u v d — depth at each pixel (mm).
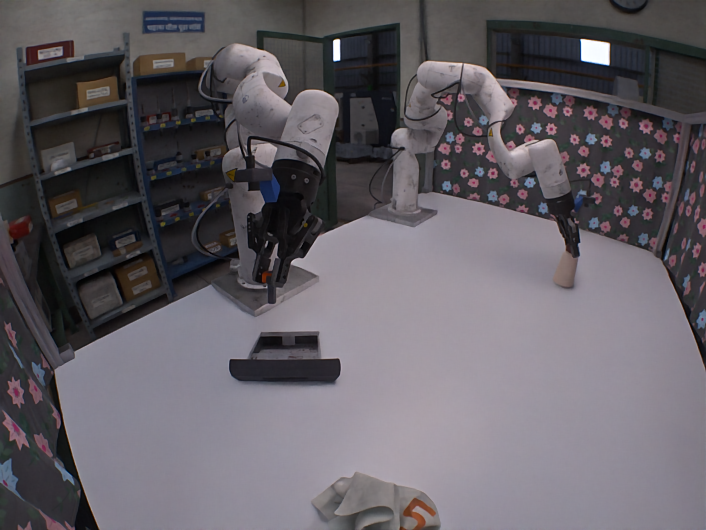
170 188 2320
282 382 484
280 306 677
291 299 701
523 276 771
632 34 1114
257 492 310
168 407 416
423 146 1066
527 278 761
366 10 2289
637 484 241
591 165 1003
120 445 335
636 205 920
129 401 413
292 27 2666
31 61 975
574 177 1068
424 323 617
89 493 253
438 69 731
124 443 340
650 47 1081
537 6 1469
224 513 278
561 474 295
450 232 1047
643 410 345
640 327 533
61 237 1687
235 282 735
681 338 470
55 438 306
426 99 898
